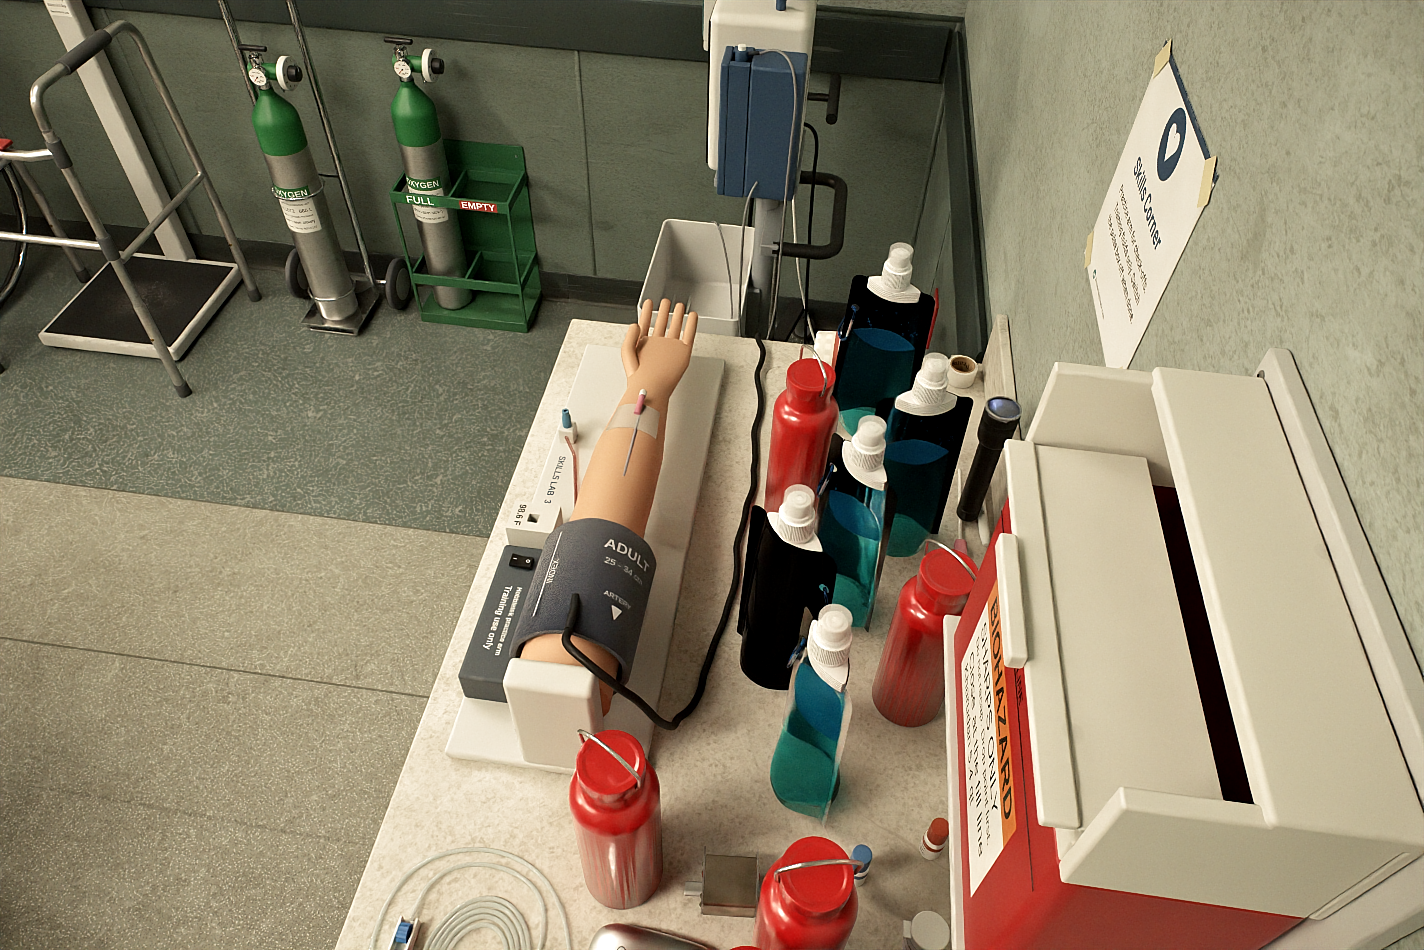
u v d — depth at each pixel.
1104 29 1.012
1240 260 0.627
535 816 0.921
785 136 1.356
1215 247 0.668
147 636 2.086
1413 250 0.448
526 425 2.548
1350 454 0.479
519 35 2.303
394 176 2.666
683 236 1.824
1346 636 0.429
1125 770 0.448
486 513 2.342
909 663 0.911
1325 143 0.538
